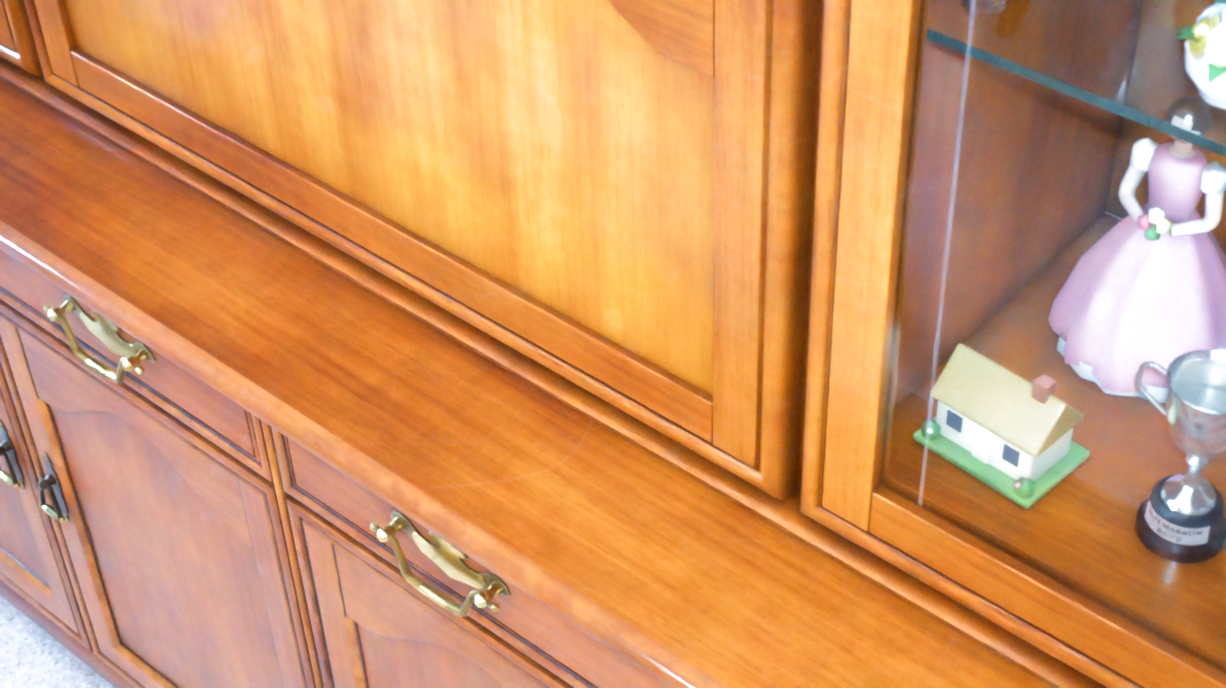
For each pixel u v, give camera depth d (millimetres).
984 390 1220
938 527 1154
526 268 1314
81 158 1587
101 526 1819
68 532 1870
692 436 1276
